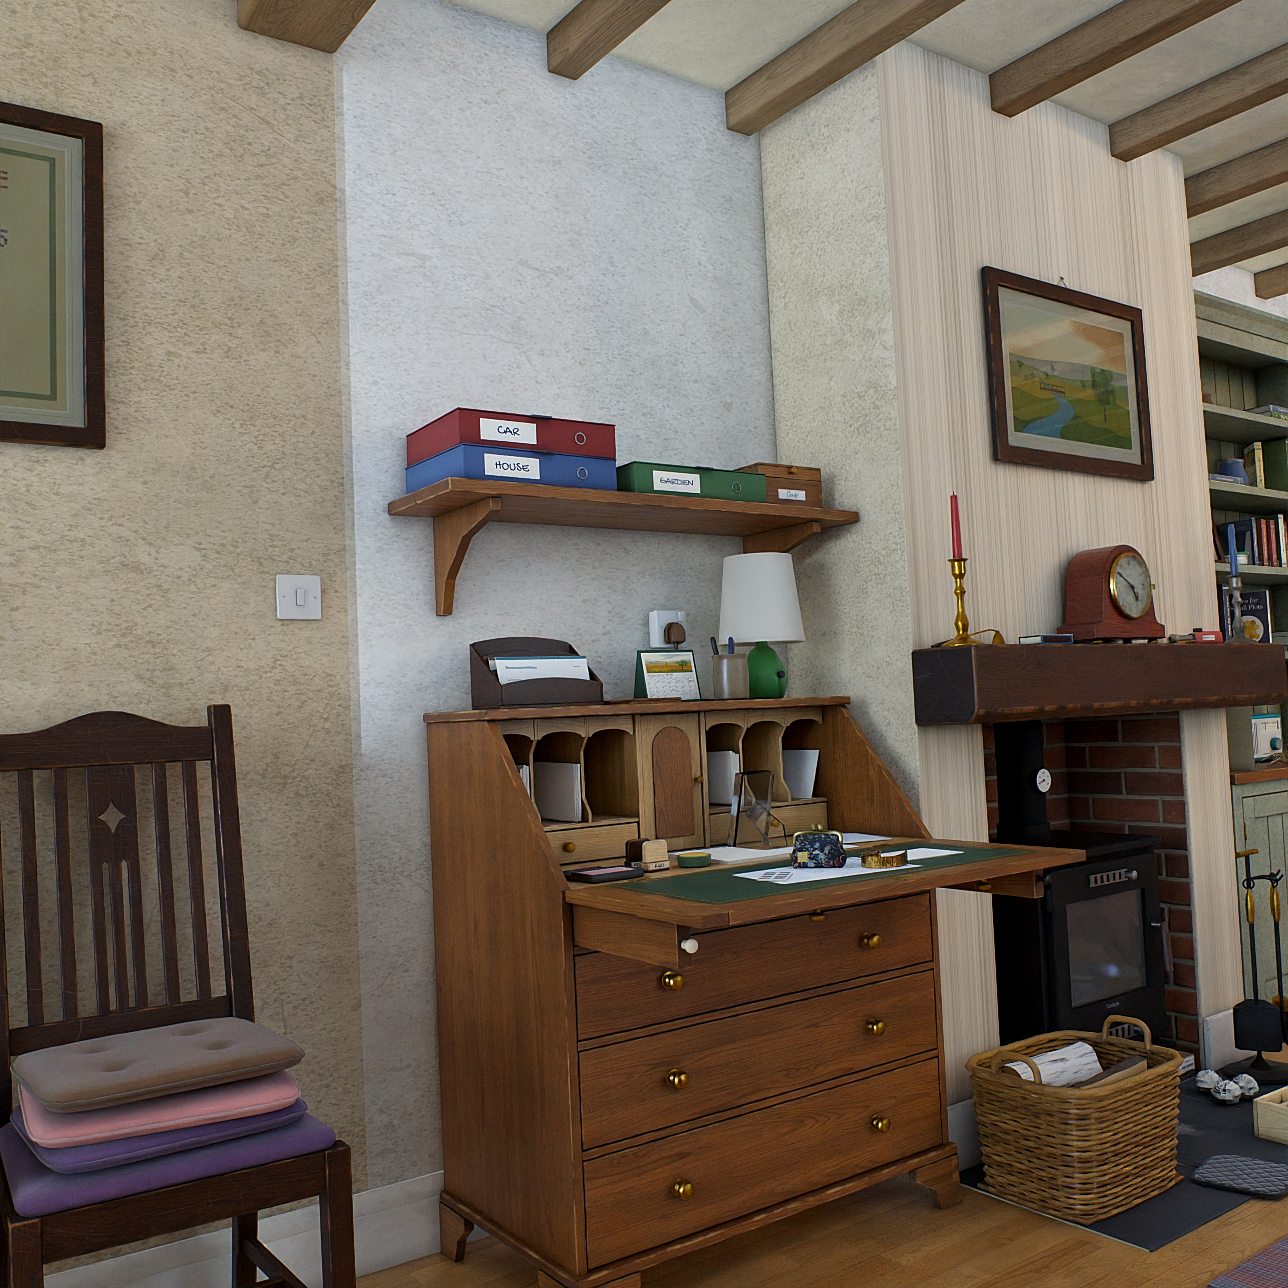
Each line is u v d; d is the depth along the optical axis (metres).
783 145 3.055
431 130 2.582
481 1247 2.401
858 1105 2.383
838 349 2.900
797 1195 2.278
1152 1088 2.465
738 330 3.044
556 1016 2.043
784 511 2.704
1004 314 2.979
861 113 2.832
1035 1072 2.413
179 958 2.165
